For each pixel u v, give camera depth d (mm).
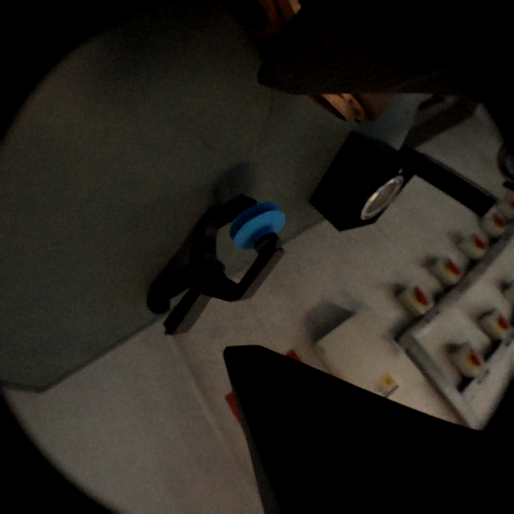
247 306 1667
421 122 2450
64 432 384
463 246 1691
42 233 159
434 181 218
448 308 1477
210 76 147
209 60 138
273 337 1562
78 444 397
